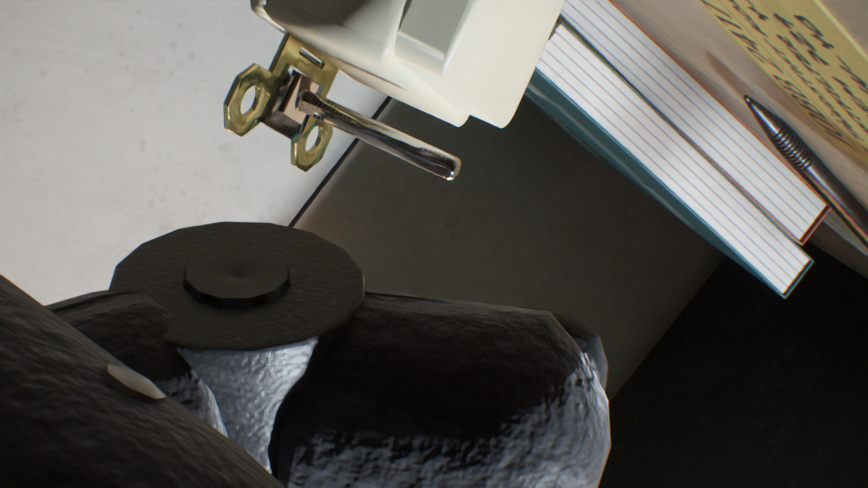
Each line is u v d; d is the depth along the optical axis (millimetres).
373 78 230
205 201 859
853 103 406
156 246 94
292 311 87
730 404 793
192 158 851
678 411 833
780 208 628
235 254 92
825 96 428
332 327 86
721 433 784
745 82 525
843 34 348
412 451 84
